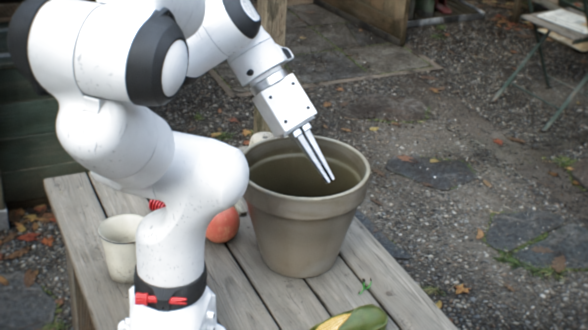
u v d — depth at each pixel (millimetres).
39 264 2950
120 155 1032
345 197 1483
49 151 3163
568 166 3775
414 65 4744
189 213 1257
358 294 1572
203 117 4019
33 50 969
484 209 3416
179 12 1071
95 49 944
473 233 3268
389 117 4129
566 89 4570
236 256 1661
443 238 3223
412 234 3242
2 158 3096
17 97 3013
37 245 3051
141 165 1084
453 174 3658
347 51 4878
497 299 2911
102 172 1062
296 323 1490
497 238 3233
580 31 3984
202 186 1227
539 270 3068
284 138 1660
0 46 3063
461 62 4842
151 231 1307
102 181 1285
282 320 1495
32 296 2779
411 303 1557
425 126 4072
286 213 1477
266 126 3399
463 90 4476
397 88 4468
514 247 3185
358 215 3324
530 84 4611
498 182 3632
